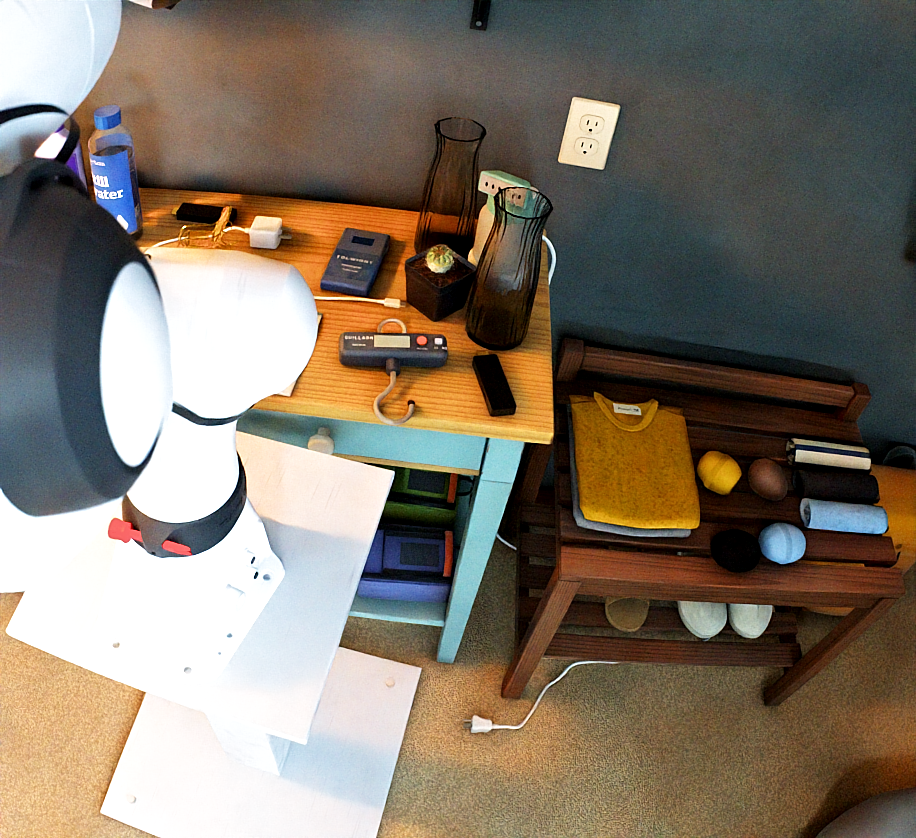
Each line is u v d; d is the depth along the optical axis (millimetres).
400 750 1383
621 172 1146
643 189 1165
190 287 517
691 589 1147
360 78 1049
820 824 1333
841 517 1192
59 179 249
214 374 533
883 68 954
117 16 307
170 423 580
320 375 949
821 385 1357
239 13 968
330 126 1110
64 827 1157
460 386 966
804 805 1362
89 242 221
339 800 1289
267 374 543
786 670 1469
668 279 1293
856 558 1185
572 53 1004
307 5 962
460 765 1377
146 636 693
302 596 794
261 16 973
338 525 858
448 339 1018
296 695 721
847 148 1067
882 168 1084
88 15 273
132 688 1377
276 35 996
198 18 971
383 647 1523
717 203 1172
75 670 1376
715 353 1412
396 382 957
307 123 1107
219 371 532
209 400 553
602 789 1370
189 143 1132
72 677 1365
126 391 228
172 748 1301
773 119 1049
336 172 1171
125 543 698
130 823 1185
